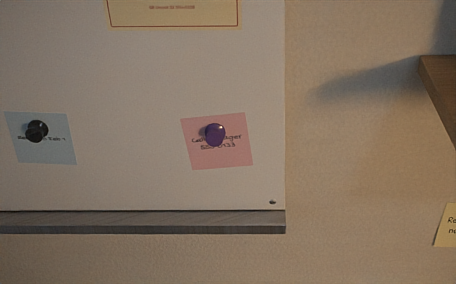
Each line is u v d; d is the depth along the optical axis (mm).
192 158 624
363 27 524
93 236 735
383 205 662
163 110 587
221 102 575
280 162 618
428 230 682
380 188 646
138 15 521
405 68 548
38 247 758
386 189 646
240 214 664
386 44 533
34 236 744
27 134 598
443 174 626
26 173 658
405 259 717
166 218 668
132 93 576
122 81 568
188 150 617
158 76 561
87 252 757
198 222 658
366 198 657
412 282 744
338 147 614
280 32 521
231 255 738
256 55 538
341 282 755
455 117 440
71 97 585
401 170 627
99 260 765
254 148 609
